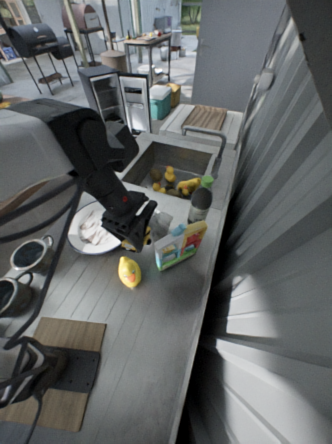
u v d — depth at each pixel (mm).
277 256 295
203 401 425
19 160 138
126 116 2415
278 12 1616
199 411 430
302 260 233
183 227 340
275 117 579
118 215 297
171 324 422
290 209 308
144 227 341
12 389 212
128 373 369
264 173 551
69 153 165
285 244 268
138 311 440
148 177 1011
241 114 1286
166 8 7716
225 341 346
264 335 263
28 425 325
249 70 2017
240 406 264
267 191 413
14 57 6240
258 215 475
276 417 190
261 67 1949
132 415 332
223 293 566
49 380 290
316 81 169
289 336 211
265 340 256
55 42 3517
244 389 269
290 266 255
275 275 288
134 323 424
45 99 178
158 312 439
